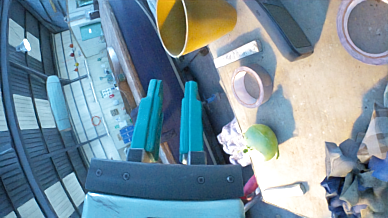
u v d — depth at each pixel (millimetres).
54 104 4580
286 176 353
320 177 262
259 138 317
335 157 165
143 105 117
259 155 323
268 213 1697
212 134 2019
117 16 1069
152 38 1190
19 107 3794
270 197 437
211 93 1899
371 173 108
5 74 1103
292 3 200
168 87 1109
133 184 75
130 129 8592
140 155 93
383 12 94
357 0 107
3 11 1020
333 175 176
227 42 372
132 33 1066
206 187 80
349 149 153
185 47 259
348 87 175
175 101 1110
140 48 1057
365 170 118
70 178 5672
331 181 185
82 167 7088
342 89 185
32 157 3821
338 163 157
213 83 1783
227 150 793
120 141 8645
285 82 278
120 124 8634
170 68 1221
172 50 331
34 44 5267
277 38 178
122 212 65
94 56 8400
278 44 181
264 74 299
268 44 277
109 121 8496
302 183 311
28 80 4566
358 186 129
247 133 351
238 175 85
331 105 210
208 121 2016
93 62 8351
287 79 271
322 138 241
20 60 4136
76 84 7968
